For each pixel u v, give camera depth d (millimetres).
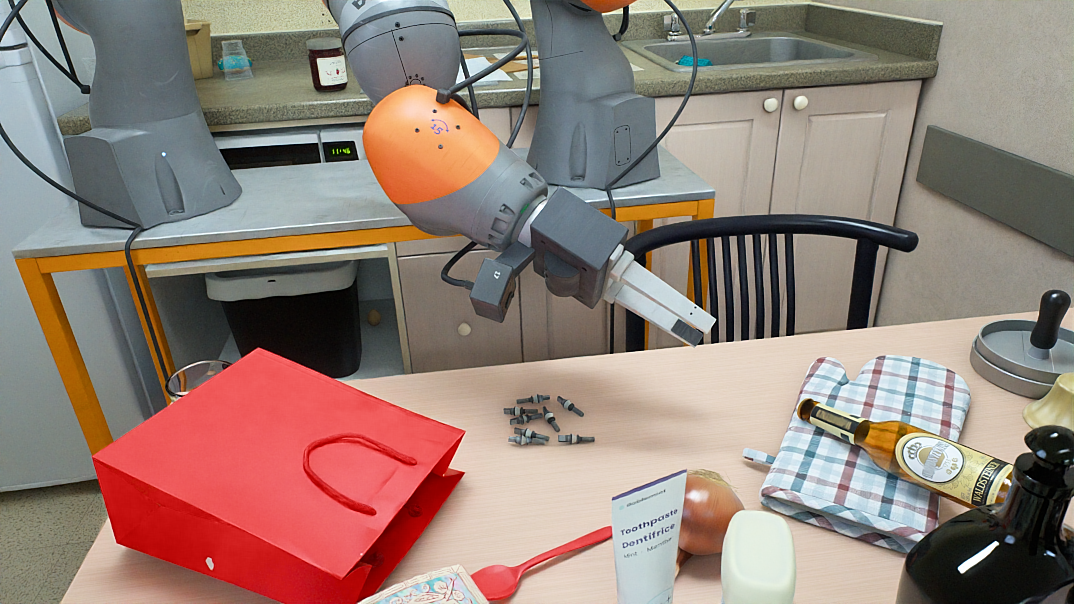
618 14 2109
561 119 1265
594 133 1247
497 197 740
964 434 764
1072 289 1359
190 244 1152
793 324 1192
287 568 592
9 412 1676
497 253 1749
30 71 1417
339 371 1964
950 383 809
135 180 1150
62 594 1539
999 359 831
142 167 1160
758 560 438
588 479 723
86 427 1265
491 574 613
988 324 894
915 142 1768
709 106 1659
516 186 744
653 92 1596
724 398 838
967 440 755
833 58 1703
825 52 1886
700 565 620
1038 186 1396
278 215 1207
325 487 605
